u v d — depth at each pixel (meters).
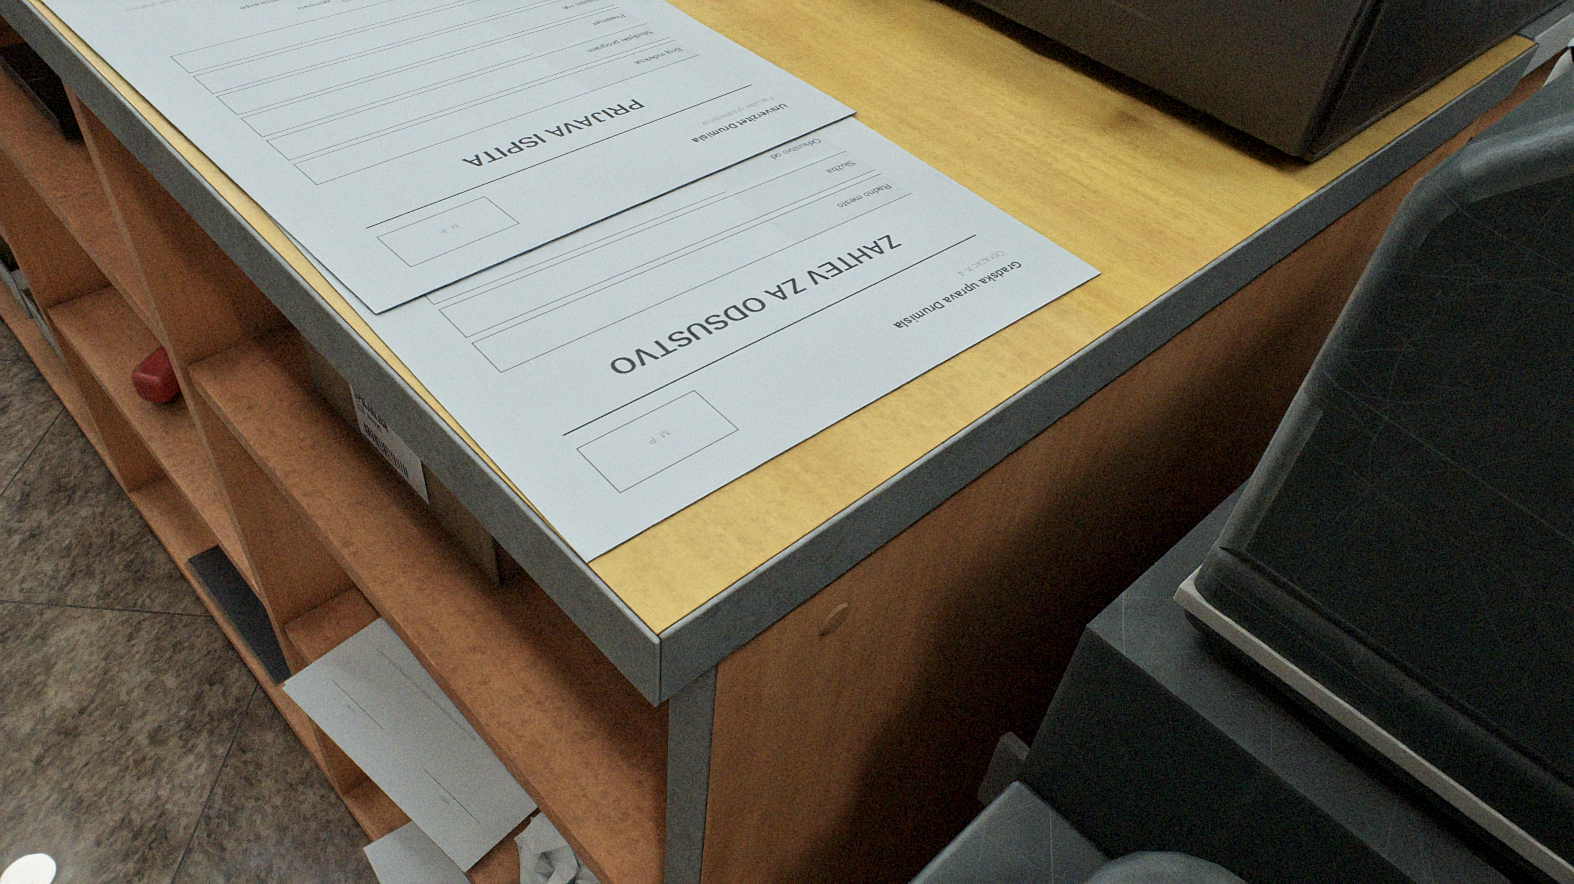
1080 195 0.422
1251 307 0.480
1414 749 0.184
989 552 0.415
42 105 0.853
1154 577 0.224
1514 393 0.147
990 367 0.345
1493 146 0.140
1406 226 0.149
